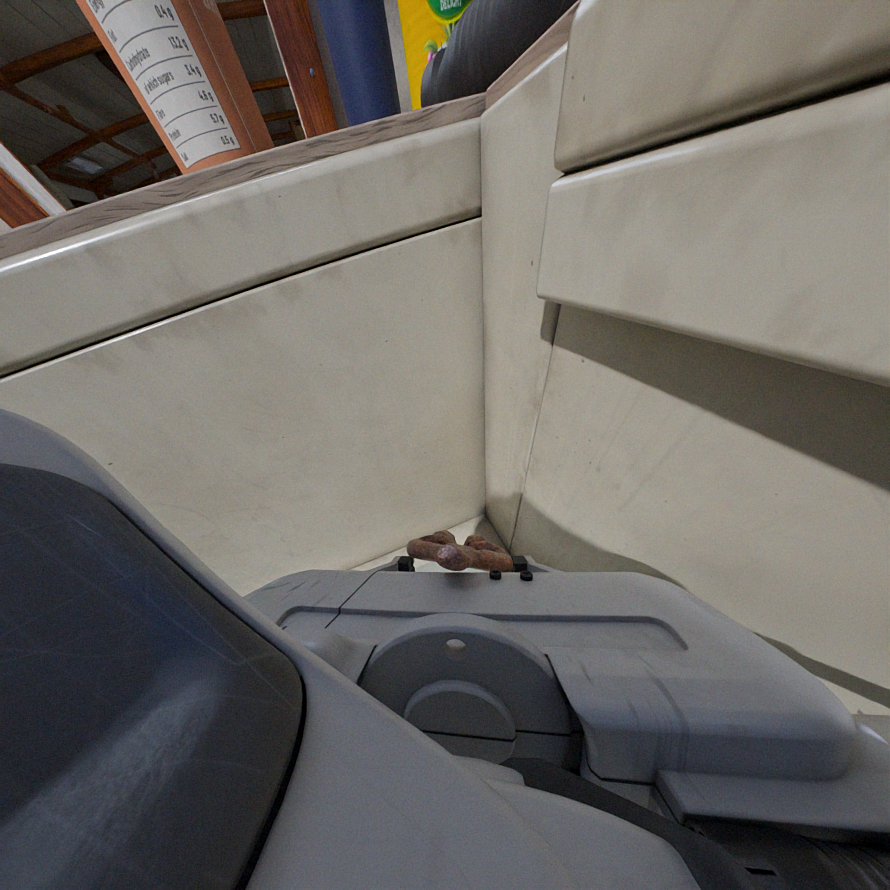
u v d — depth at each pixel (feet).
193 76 0.415
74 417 0.477
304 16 1.065
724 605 0.308
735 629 0.218
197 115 0.442
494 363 0.649
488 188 0.417
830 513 0.195
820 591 0.217
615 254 0.230
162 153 5.324
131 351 0.438
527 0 0.371
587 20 0.180
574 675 0.182
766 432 0.214
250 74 4.163
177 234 0.362
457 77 0.499
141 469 0.598
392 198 0.412
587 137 0.212
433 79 0.545
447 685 0.189
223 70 0.433
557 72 0.254
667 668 0.182
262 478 0.744
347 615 0.295
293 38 1.093
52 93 3.285
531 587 0.327
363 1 0.817
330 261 0.454
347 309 0.509
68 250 0.339
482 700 0.184
